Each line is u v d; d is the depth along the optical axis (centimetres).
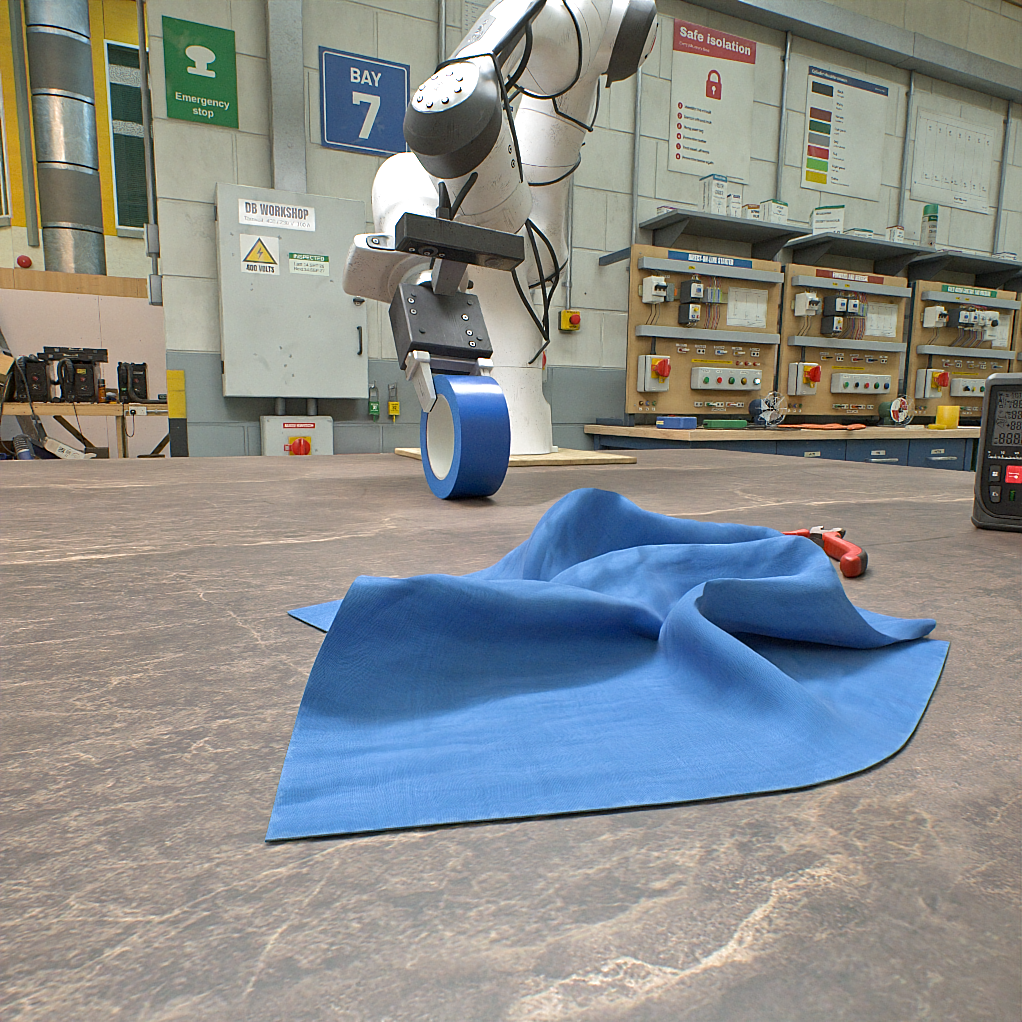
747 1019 10.3
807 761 17.7
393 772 16.9
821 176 319.2
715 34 286.4
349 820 14.9
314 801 15.6
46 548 42.7
